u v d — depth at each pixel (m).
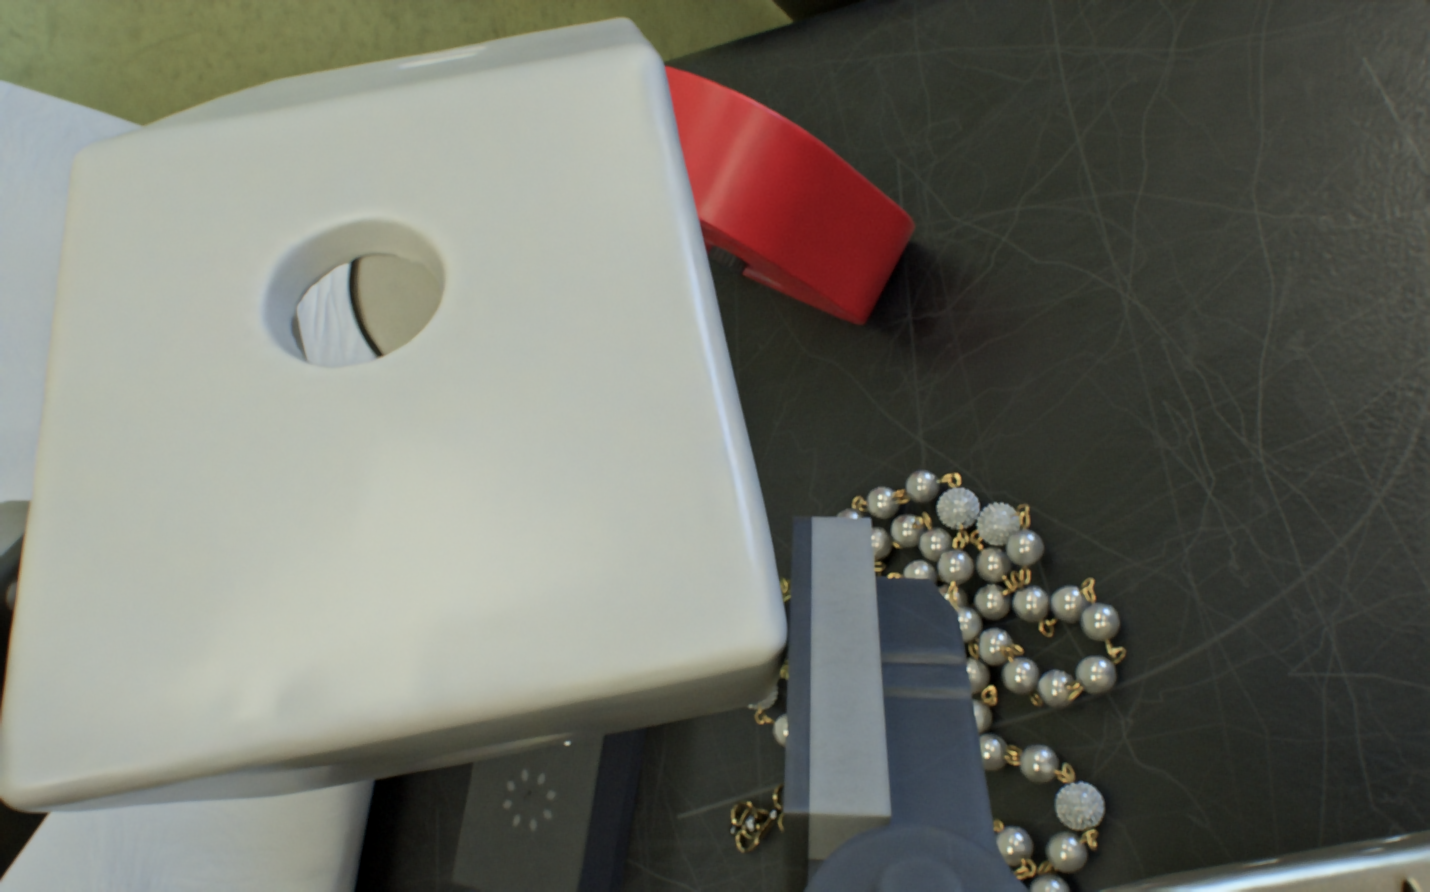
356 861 0.493
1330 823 0.311
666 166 0.113
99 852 0.425
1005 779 0.364
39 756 0.088
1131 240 0.383
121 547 0.096
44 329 0.440
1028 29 0.428
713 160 0.353
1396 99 0.346
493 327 0.104
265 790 0.118
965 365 0.407
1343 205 0.347
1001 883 0.070
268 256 0.110
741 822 0.410
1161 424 0.363
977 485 0.394
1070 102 0.409
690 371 0.101
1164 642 0.347
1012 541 0.364
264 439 0.100
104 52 0.644
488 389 0.101
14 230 0.441
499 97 0.118
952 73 0.442
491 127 0.117
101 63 0.642
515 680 0.089
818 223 0.373
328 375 0.103
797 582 0.097
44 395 0.105
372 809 0.525
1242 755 0.327
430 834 0.501
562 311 0.105
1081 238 0.394
